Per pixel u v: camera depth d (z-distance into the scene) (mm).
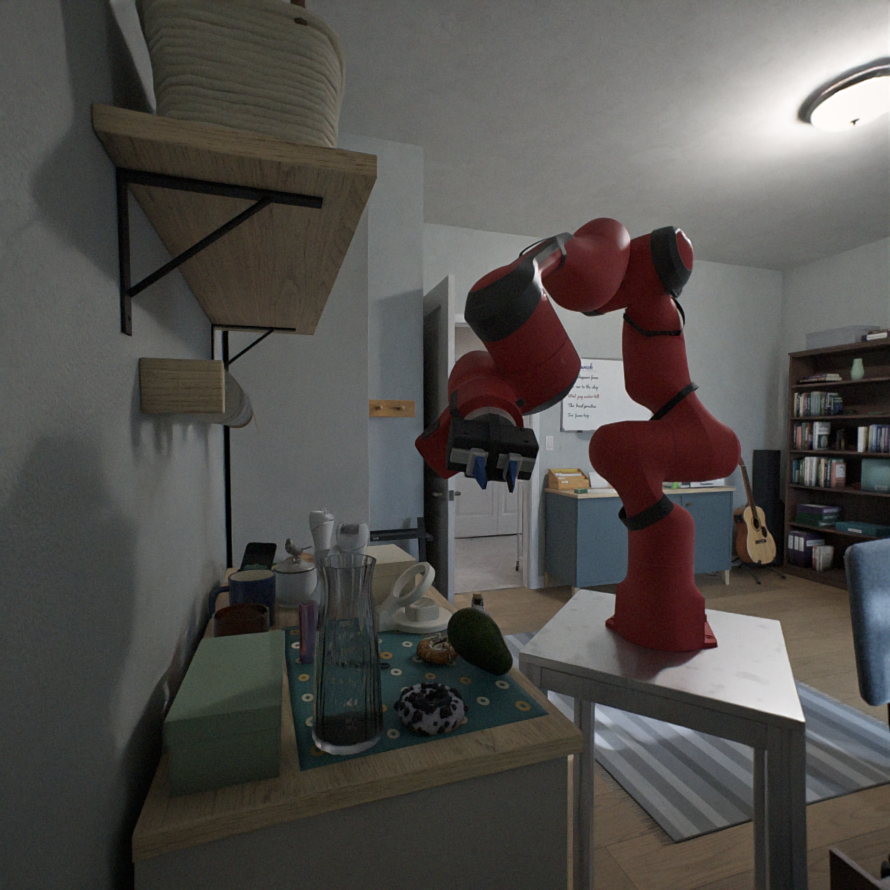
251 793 482
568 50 1957
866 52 2026
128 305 485
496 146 2608
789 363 4298
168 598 663
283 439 1455
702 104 2287
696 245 4009
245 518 1431
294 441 1465
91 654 390
